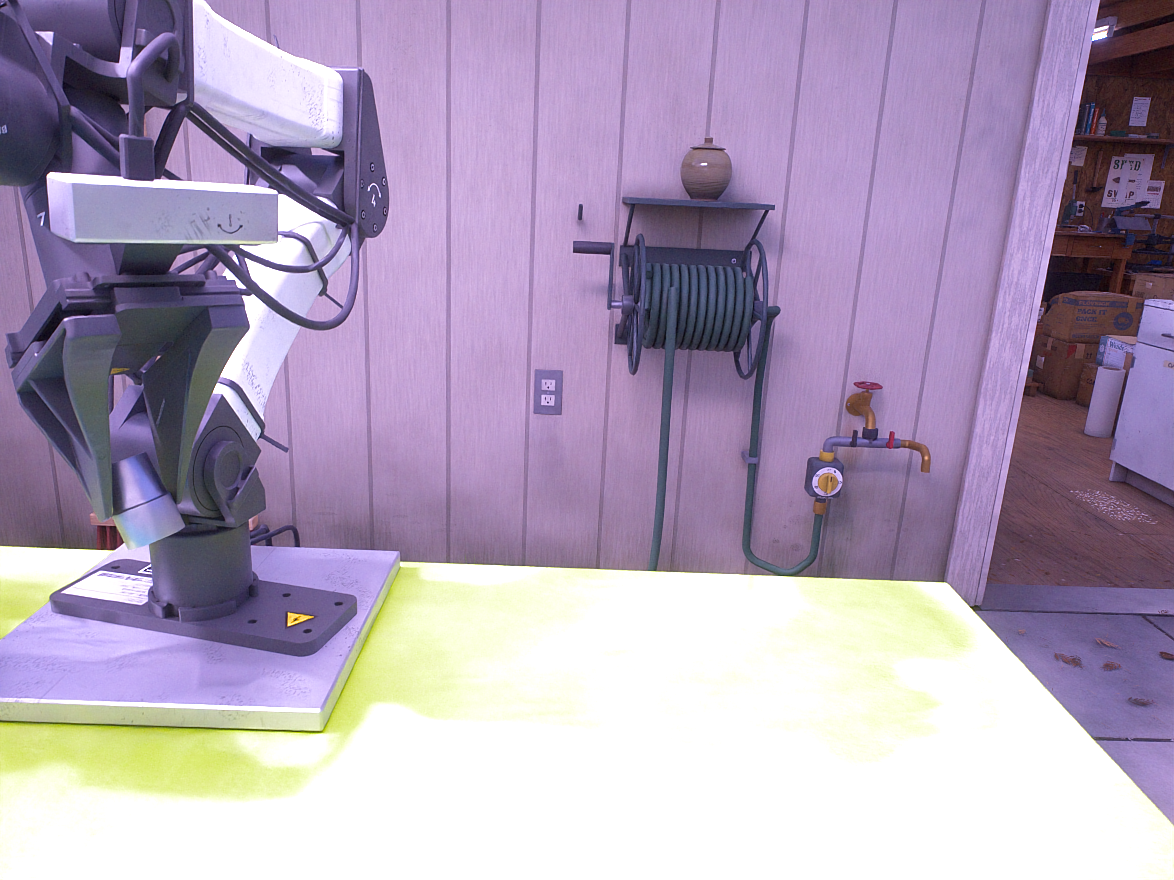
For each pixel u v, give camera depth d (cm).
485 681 55.0
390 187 199.3
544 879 39.5
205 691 49.9
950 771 48.5
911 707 54.4
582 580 69.9
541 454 218.8
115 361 45.2
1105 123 672.4
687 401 215.9
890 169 201.3
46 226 41.1
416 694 53.3
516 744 49.0
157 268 41.0
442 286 206.1
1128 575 257.3
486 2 188.9
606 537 225.7
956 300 210.5
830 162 200.5
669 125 197.2
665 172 200.1
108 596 58.2
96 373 39.8
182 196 36.7
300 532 223.0
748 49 193.0
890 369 215.0
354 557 68.4
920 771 48.3
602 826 43.0
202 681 50.9
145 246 39.2
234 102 52.8
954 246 206.8
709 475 221.6
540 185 200.1
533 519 223.7
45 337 43.8
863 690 56.1
